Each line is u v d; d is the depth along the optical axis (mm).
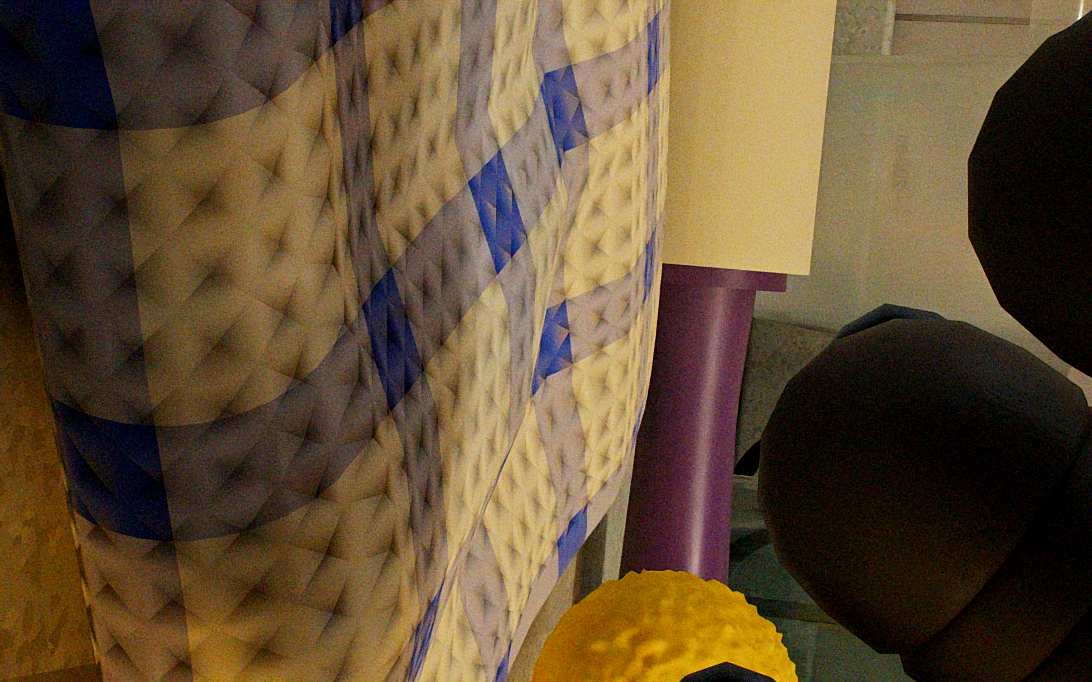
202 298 120
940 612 90
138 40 110
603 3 209
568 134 207
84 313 121
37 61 112
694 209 317
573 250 220
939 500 88
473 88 167
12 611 138
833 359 95
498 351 170
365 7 137
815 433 92
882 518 89
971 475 88
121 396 123
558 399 225
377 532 143
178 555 129
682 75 317
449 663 186
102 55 110
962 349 92
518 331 177
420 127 154
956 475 88
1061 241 71
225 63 113
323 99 129
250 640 133
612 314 230
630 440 253
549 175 192
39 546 141
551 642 264
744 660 253
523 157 182
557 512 225
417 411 150
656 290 259
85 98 112
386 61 143
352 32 135
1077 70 72
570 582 347
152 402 123
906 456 89
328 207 132
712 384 331
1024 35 598
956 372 91
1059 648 88
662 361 332
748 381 591
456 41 158
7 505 135
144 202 115
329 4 129
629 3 214
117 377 123
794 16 318
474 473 167
